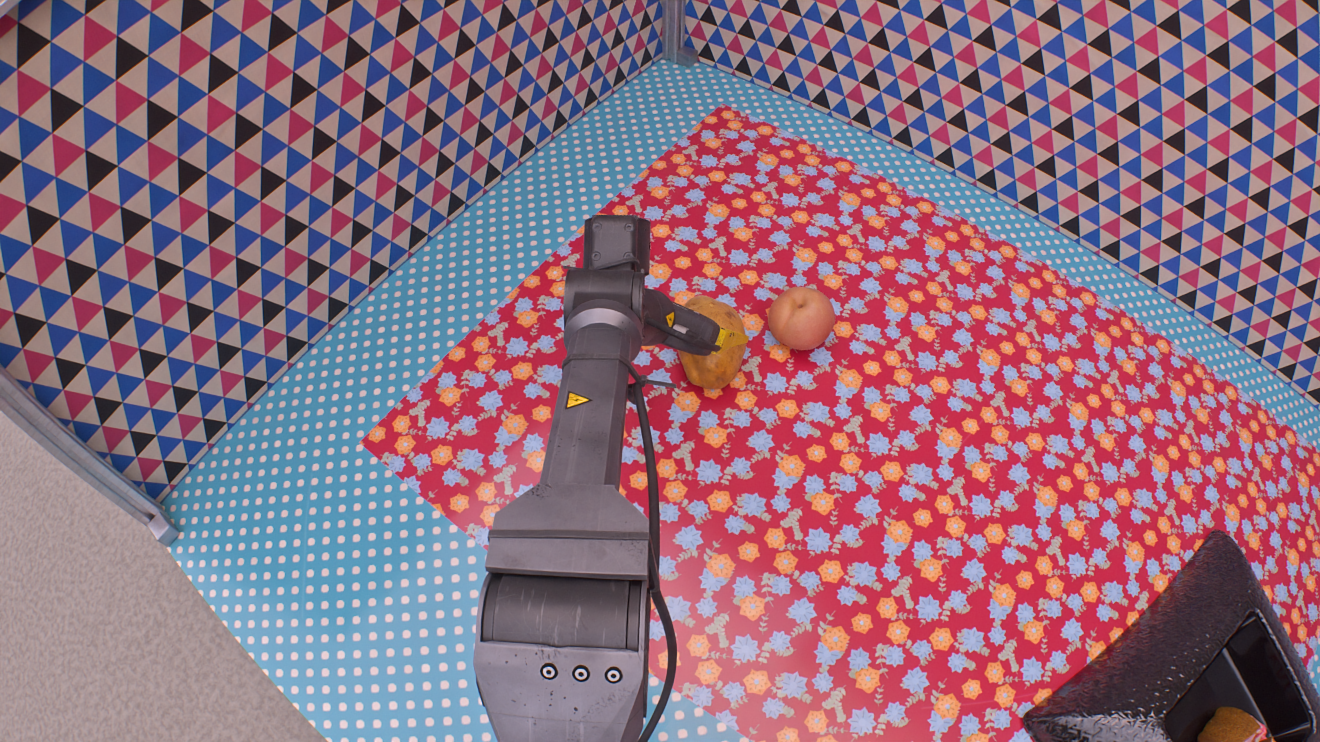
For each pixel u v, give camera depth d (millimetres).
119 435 660
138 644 1292
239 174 658
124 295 596
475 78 887
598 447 403
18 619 1277
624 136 1109
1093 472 779
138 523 1462
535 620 322
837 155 1085
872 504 767
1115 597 689
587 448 402
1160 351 879
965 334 894
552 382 857
